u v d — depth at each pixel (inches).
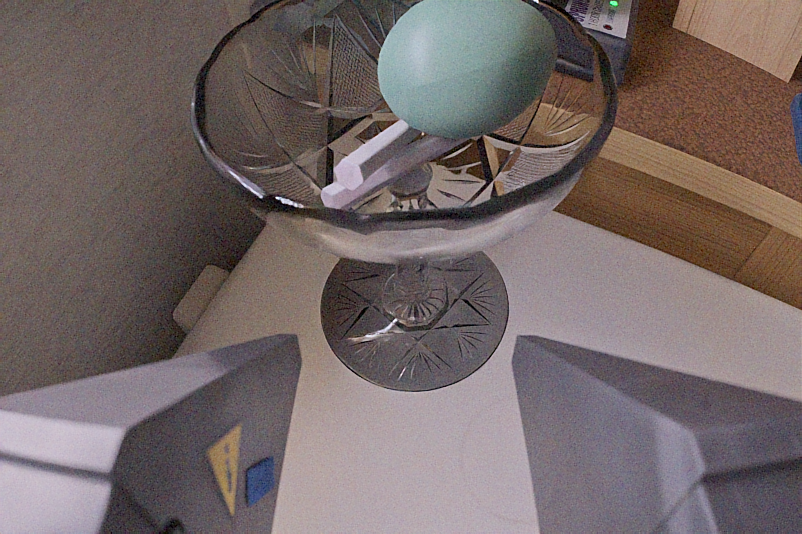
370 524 10.10
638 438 2.32
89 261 12.65
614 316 12.48
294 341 5.22
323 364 12.14
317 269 13.60
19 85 8.68
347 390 11.77
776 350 11.62
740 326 12.09
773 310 12.27
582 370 3.29
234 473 3.16
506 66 6.65
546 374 4.12
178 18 12.28
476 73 6.58
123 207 13.24
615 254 13.49
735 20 14.78
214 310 13.06
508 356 12.03
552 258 13.49
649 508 2.11
